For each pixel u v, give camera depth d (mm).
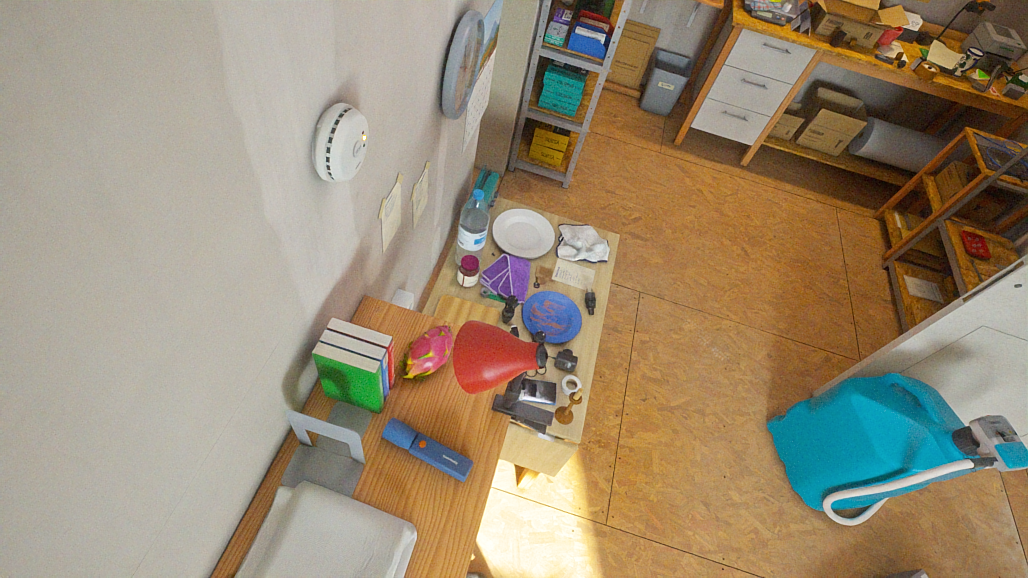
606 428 2396
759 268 3131
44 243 362
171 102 434
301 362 903
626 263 2991
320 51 641
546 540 2084
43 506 435
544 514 2140
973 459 1663
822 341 2884
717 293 2967
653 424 2443
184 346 558
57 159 352
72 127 355
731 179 3576
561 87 2808
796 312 2976
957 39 3261
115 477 514
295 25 573
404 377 1028
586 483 2238
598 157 3493
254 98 542
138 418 520
